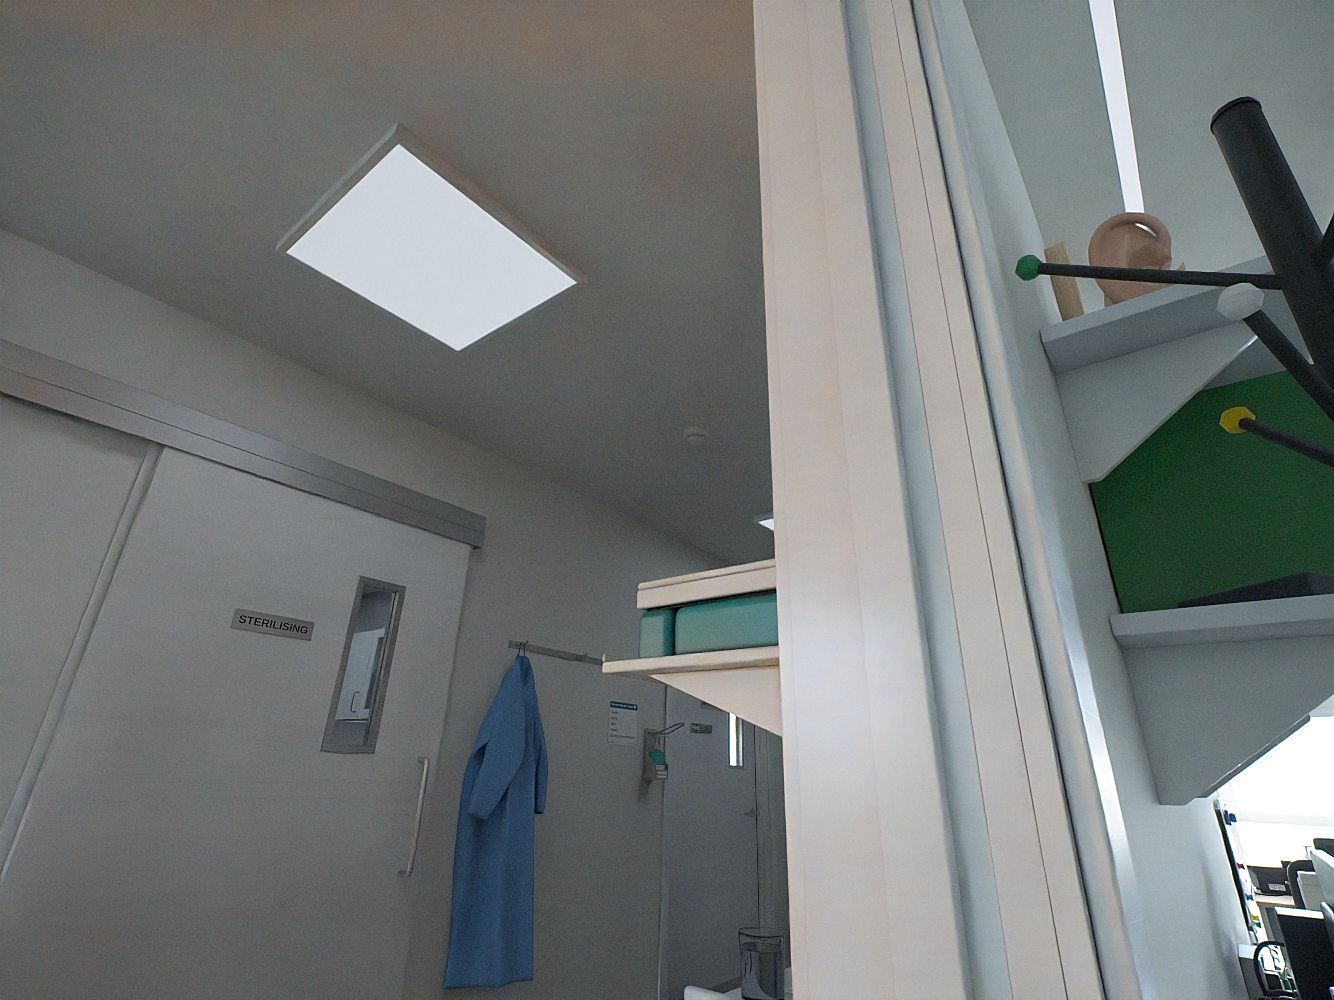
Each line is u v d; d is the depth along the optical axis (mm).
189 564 1889
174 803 1740
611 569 3415
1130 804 471
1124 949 254
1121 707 577
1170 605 799
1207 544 797
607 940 2849
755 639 628
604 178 1563
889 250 428
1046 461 545
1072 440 825
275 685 1994
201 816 1779
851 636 357
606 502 3458
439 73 1338
